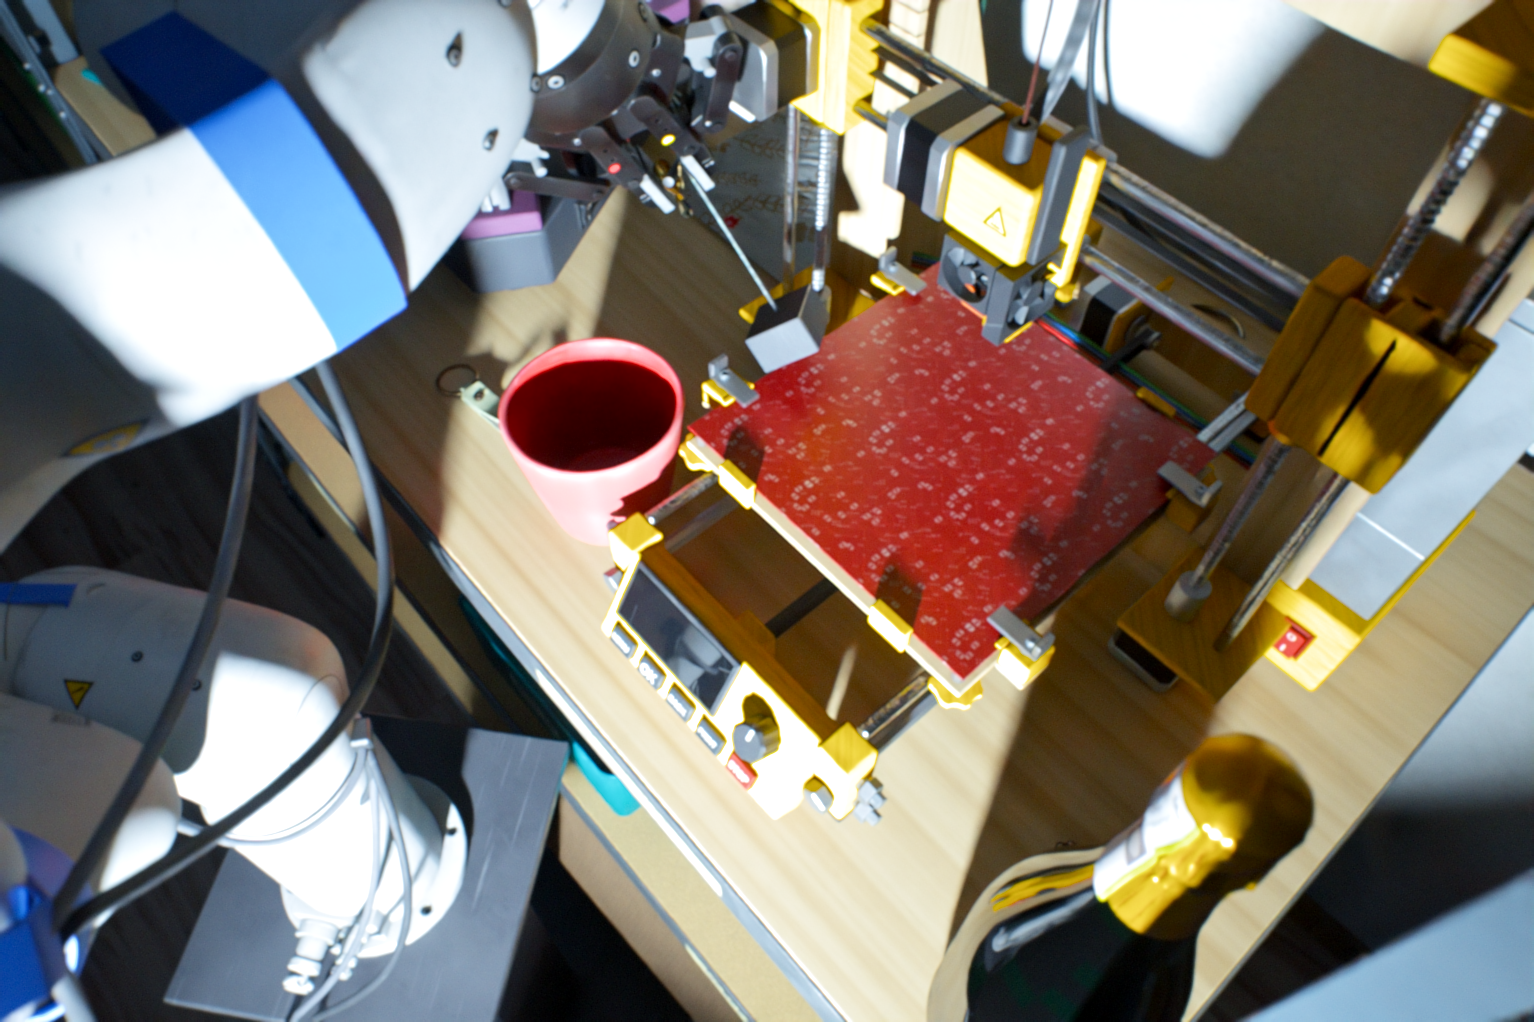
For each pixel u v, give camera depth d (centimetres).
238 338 26.4
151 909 127.7
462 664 100.4
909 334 66.2
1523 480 72.5
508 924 73.1
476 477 72.3
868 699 63.1
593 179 53.6
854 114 57.4
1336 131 72.4
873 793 54.2
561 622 66.0
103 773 42.6
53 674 49.7
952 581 56.1
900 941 55.3
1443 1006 15.3
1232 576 61.5
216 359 26.5
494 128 30.5
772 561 68.6
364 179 26.7
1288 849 26.1
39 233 23.4
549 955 108.7
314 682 51.6
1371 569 55.4
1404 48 39.3
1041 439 61.5
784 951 55.1
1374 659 64.7
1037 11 85.6
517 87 30.9
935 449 61.1
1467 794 96.4
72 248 23.6
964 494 59.3
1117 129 86.0
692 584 60.3
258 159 24.7
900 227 75.7
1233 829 26.2
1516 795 92.1
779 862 57.6
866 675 64.0
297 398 117.2
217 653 49.7
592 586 67.5
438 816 76.4
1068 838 58.4
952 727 62.1
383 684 144.8
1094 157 45.4
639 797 62.6
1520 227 34.8
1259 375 45.3
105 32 30.8
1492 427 46.0
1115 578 67.9
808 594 61.7
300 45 25.3
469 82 28.9
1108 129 86.7
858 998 53.7
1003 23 88.8
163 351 25.6
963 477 59.9
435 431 74.6
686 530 65.3
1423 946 14.9
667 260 84.6
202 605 52.2
